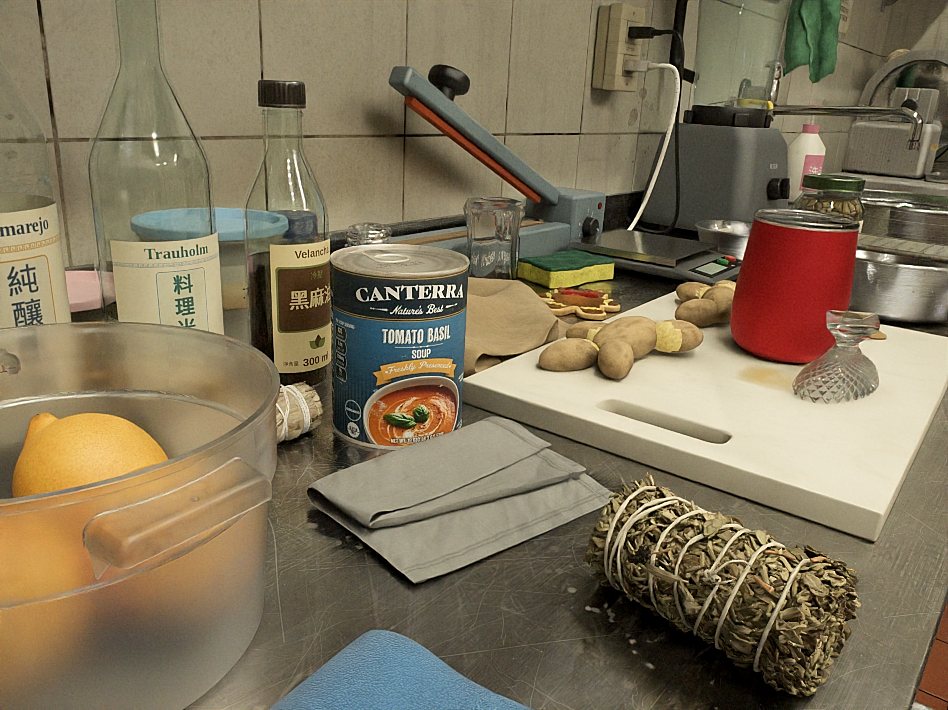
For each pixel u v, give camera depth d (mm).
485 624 321
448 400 481
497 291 738
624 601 341
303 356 539
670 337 603
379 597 335
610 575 333
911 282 785
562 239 1040
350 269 443
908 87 1997
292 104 496
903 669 307
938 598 354
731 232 1126
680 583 300
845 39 2214
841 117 2382
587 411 501
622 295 883
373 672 274
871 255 956
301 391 476
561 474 432
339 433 488
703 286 764
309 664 294
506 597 339
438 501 400
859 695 292
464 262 486
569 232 1050
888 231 1034
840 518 405
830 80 2195
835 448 465
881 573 371
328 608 326
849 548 392
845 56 2256
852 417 514
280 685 282
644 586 319
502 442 466
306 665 293
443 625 319
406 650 287
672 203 1314
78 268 629
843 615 301
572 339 579
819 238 573
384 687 269
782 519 416
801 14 1714
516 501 412
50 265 393
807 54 1745
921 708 445
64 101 599
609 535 330
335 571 351
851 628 330
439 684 276
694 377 575
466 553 367
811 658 278
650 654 309
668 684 293
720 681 296
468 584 347
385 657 282
